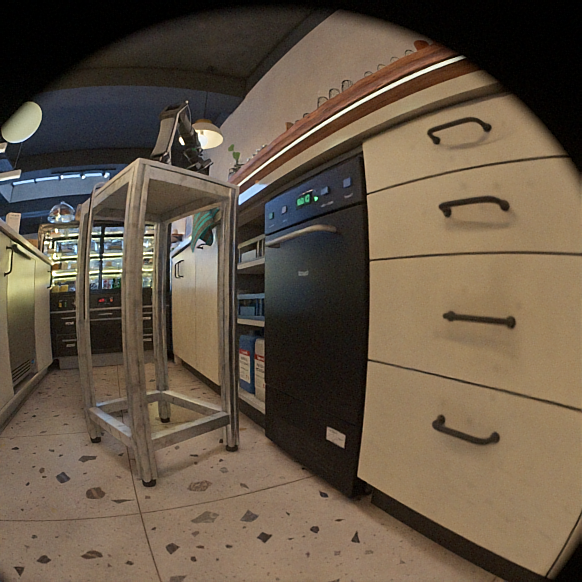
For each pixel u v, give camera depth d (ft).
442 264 1.495
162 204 3.316
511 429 1.184
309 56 5.319
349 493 2.336
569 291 0.871
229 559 1.762
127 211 2.208
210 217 4.300
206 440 3.700
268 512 2.324
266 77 7.330
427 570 1.511
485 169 1.115
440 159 1.341
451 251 1.429
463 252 1.366
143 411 2.488
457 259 1.404
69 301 7.185
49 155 11.155
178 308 7.284
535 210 0.939
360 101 3.811
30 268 4.811
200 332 5.646
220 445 3.577
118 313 7.910
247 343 4.277
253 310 3.978
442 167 1.347
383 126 1.603
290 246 2.824
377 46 3.521
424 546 1.754
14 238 3.533
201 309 5.507
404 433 1.828
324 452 2.612
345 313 2.257
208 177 2.692
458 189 1.299
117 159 13.189
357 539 1.944
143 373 2.461
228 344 3.204
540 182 0.864
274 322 3.200
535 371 1.070
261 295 3.755
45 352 6.323
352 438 2.292
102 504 2.192
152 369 7.748
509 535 1.102
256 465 3.122
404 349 1.804
